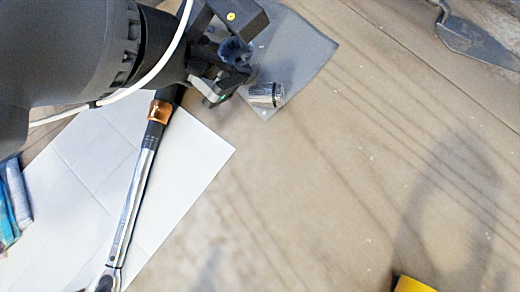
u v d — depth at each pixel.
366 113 0.375
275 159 0.350
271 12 0.474
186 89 0.409
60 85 0.170
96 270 0.287
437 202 0.308
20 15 0.133
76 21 0.168
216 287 0.278
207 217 0.317
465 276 0.266
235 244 0.300
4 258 0.295
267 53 0.433
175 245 0.301
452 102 0.373
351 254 0.288
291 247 0.296
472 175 0.320
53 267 0.290
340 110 0.379
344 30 0.448
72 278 0.283
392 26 0.447
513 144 0.335
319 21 0.461
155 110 0.362
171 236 0.307
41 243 0.303
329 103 0.386
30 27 0.138
